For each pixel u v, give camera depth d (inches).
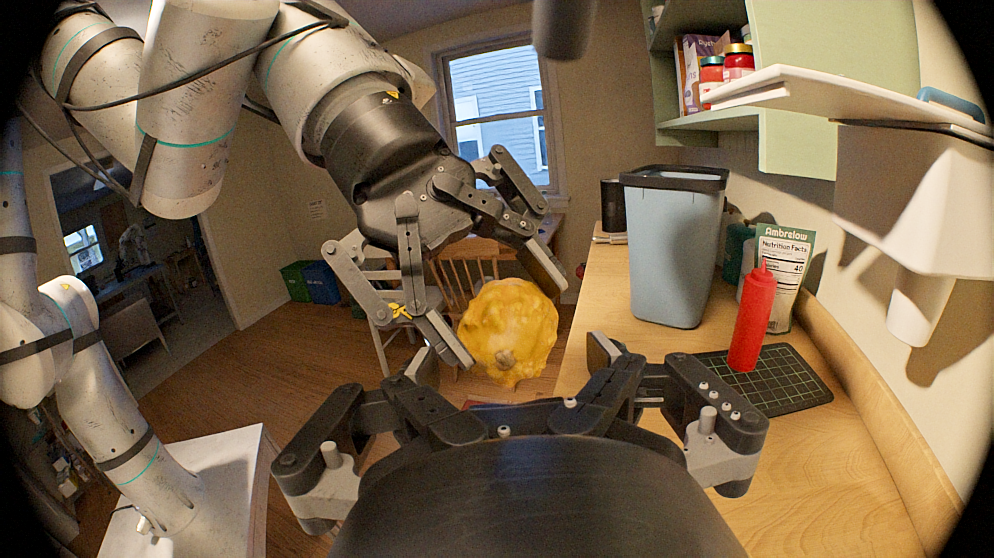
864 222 6.10
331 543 38.66
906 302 5.62
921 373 7.22
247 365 88.63
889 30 5.21
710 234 19.24
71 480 24.68
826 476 9.22
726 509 10.19
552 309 8.29
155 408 65.34
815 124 9.48
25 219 4.40
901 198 4.26
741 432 2.57
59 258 40.17
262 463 18.48
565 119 83.25
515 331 7.19
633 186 21.00
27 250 4.58
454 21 79.11
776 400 14.70
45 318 5.58
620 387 3.63
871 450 8.86
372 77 7.27
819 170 10.22
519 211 8.99
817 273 19.43
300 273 125.55
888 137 4.32
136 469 9.65
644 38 66.63
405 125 6.93
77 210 100.21
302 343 99.67
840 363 14.15
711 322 23.65
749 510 9.69
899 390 8.72
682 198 19.07
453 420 3.19
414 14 70.36
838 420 11.62
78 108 3.89
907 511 4.94
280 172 123.90
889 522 5.24
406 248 7.00
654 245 21.82
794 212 23.03
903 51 5.24
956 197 2.59
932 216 3.24
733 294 27.03
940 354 6.06
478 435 2.89
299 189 123.85
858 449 9.40
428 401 3.81
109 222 122.39
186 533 10.84
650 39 39.93
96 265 120.64
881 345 10.97
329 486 2.87
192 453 17.18
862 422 10.61
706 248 19.70
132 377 80.16
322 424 3.63
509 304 7.49
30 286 4.78
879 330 11.32
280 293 132.99
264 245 123.55
